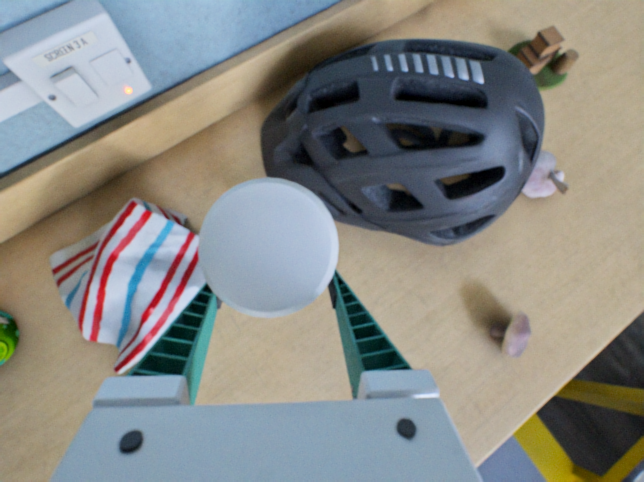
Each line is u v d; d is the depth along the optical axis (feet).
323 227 0.501
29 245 1.333
